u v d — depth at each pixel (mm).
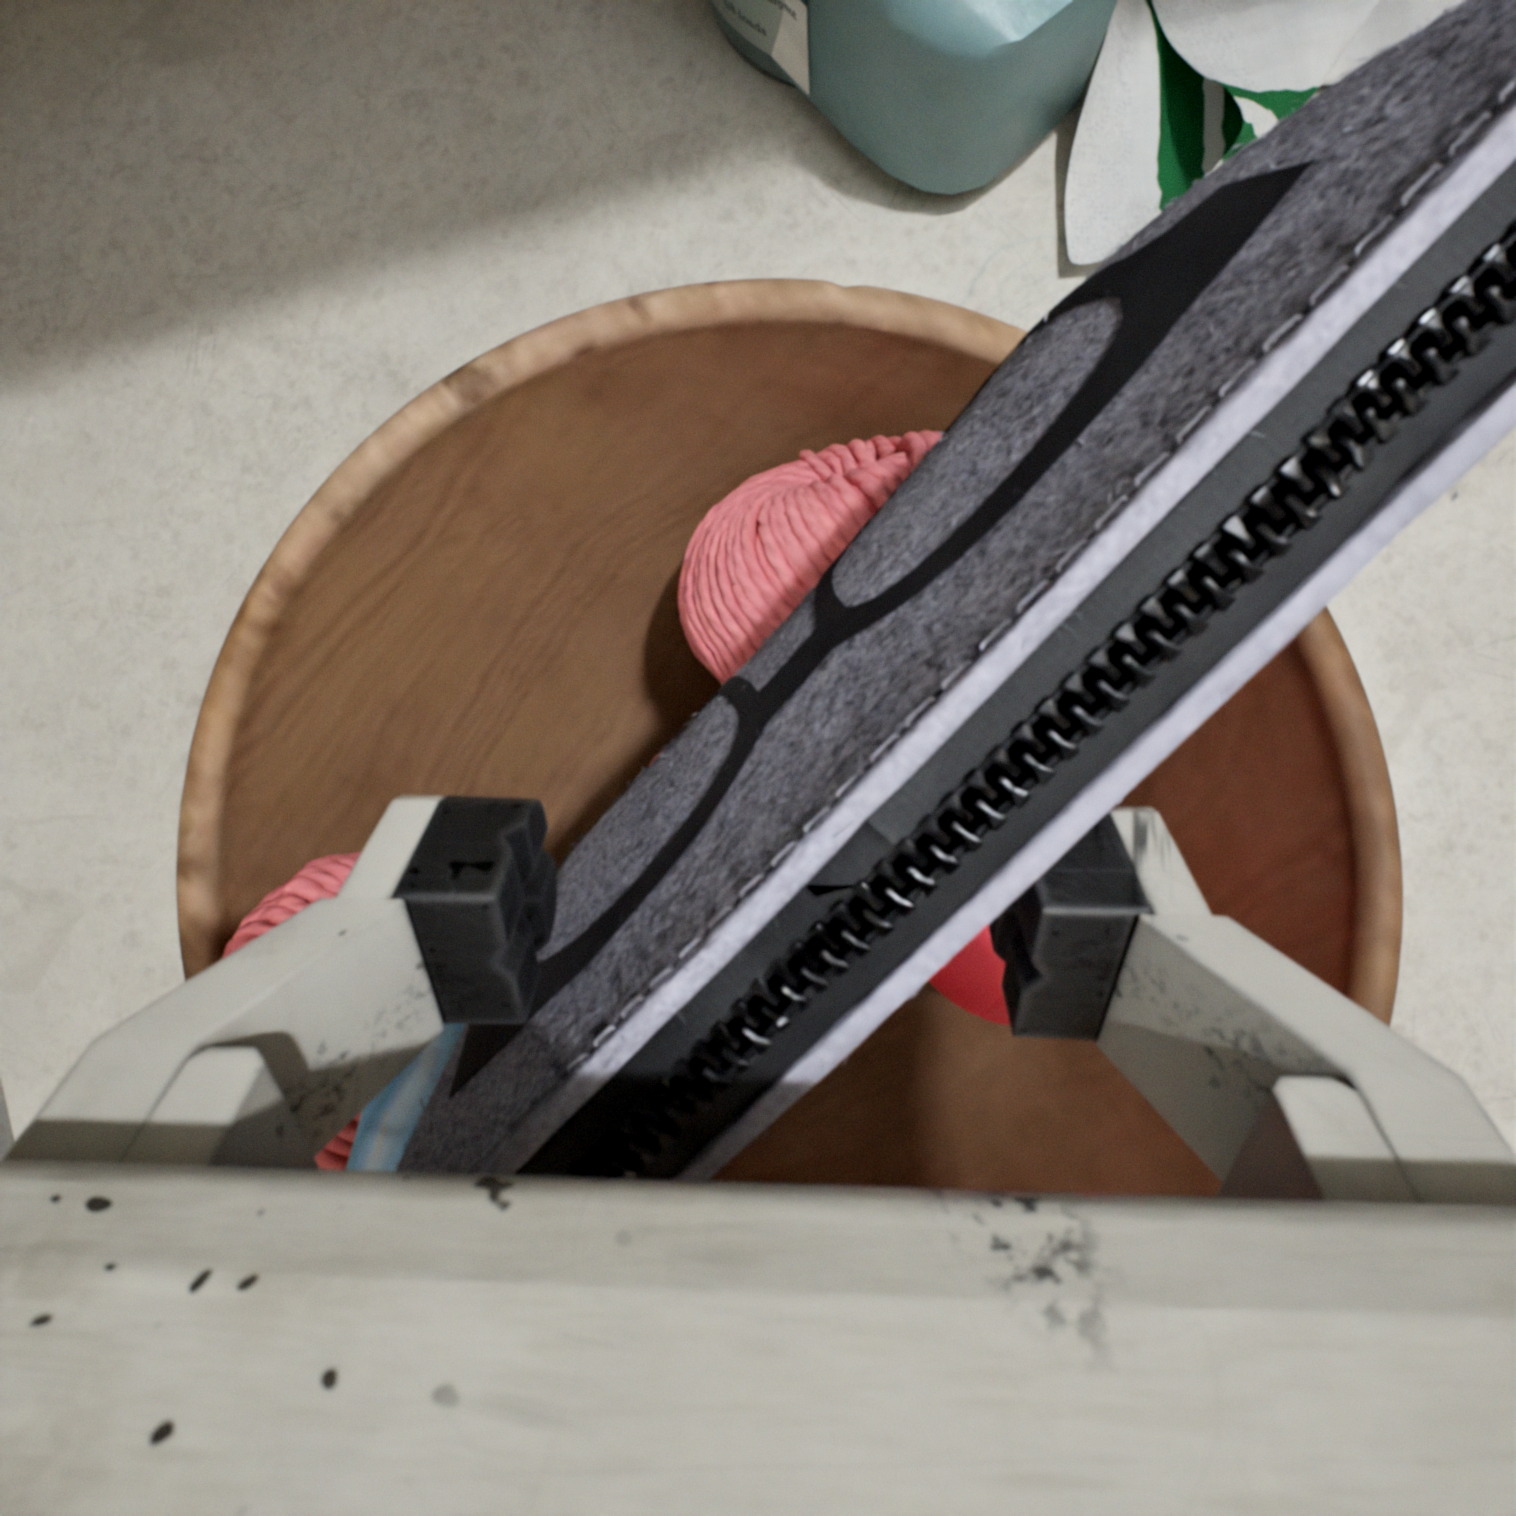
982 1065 280
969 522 88
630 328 213
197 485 362
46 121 370
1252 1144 67
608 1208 51
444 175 356
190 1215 50
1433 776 322
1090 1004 88
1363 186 68
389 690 255
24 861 365
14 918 365
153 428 364
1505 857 320
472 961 87
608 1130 80
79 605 365
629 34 351
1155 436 69
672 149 349
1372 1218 50
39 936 364
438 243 356
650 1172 82
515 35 355
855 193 343
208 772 219
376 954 82
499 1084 97
